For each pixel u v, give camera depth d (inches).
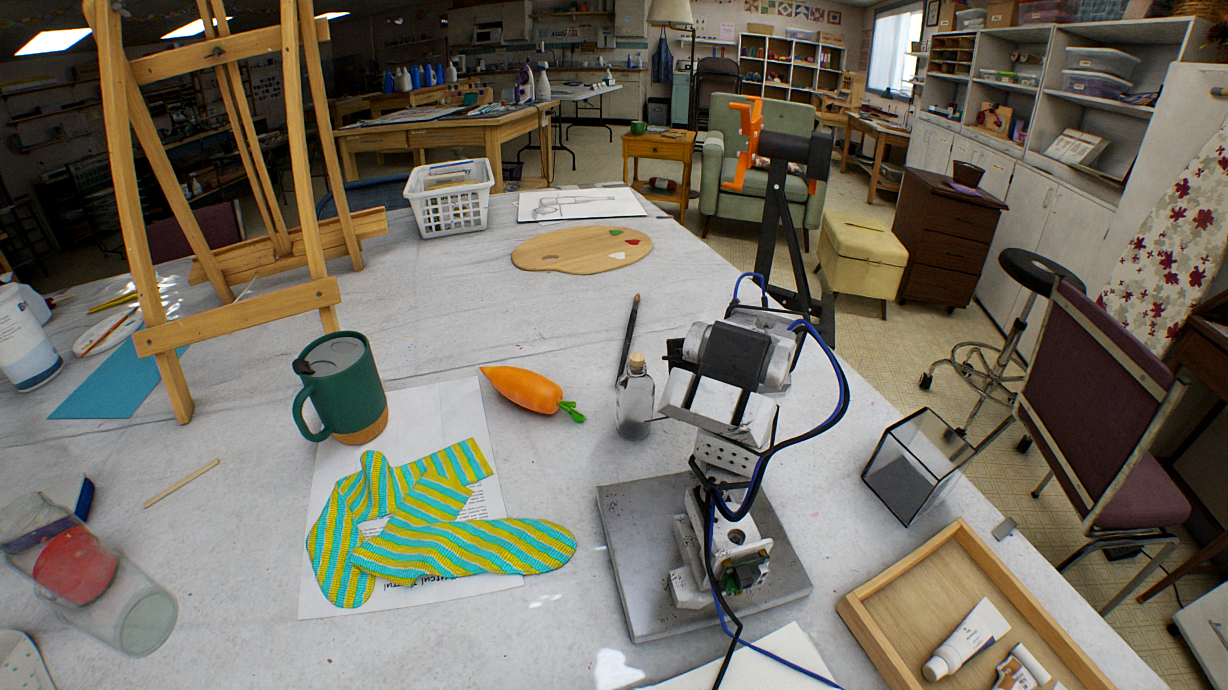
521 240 37.37
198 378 20.99
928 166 117.84
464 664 11.02
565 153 194.00
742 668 10.38
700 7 233.24
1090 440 23.95
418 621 12.03
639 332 26.38
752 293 30.54
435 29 268.54
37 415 16.20
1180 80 31.20
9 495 11.61
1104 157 57.15
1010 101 87.88
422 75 195.06
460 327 26.46
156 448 16.13
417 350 24.43
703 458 13.53
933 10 126.34
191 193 141.47
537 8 251.31
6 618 7.66
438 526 15.01
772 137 60.08
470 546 14.58
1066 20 56.29
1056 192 60.12
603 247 35.72
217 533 13.19
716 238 113.40
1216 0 26.71
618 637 12.16
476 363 23.64
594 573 14.13
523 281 31.31
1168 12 36.52
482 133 84.92
